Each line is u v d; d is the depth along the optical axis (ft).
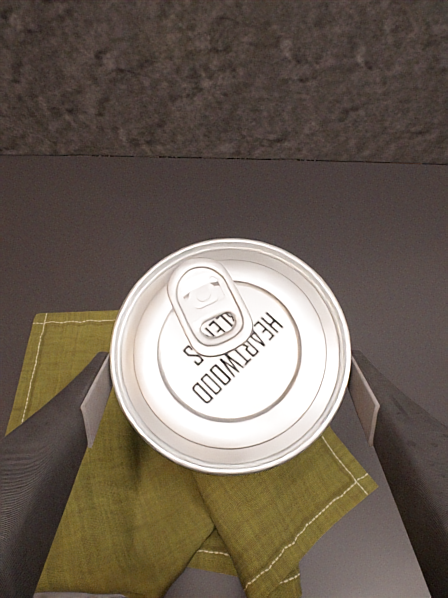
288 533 0.785
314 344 0.468
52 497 0.327
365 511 0.837
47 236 1.265
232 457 0.440
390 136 1.347
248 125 1.349
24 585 0.279
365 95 1.249
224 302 0.492
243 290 0.496
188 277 0.499
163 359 0.476
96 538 0.742
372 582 0.770
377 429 0.394
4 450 0.335
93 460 0.816
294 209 1.306
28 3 1.106
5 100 1.327
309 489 0.850
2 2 1.106
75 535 0.744
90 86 1.278
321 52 1.162
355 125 1.326
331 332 0.474
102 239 1.253
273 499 0.799
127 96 1.297
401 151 1.387
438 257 1.191
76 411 0.388
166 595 0.766
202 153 1.441
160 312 0.490
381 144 1.372
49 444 0.343
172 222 1.286
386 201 1.318
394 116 1.294
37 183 1.398
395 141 1.360
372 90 1.236
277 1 1.071
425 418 0.366
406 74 1.193
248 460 0.438
